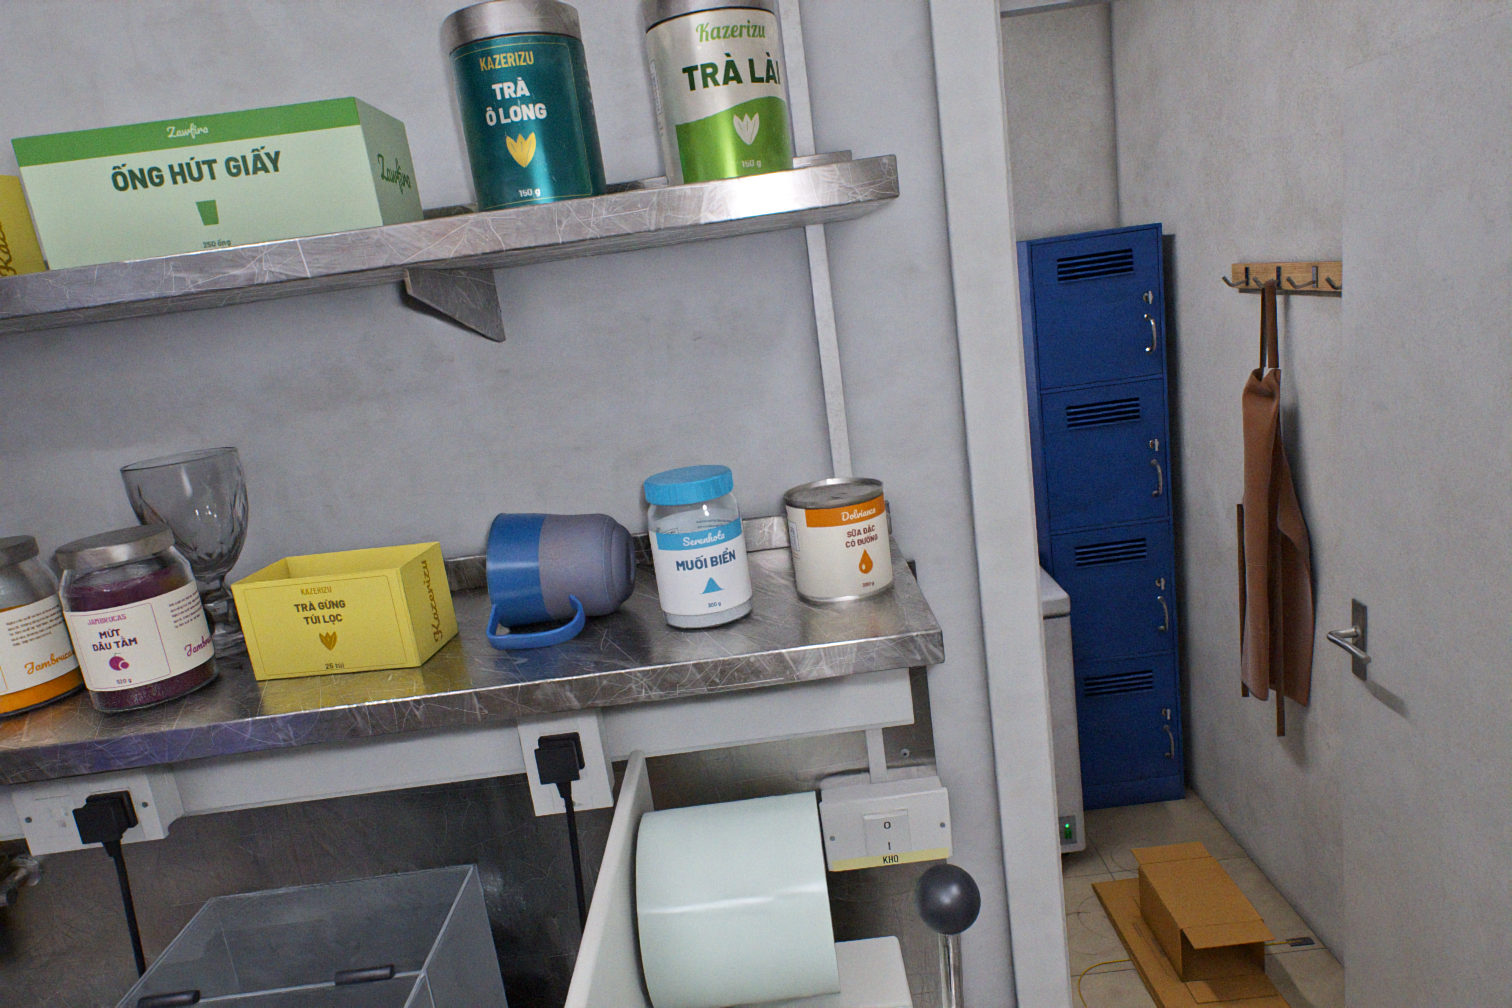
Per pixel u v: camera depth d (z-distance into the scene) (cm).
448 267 70.7
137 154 64.6
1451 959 174.9
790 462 90.6
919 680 94.9
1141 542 305.5
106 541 71.9
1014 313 86.5
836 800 94.7
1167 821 314.9
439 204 85.4
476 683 68.4
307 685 72.6
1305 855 258.5
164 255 61.1
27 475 90.6
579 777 86.7
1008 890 99.5
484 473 90.8
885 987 80.6
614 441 90.1
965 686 95.7
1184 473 302.3
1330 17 201.6
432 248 60.9
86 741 68.3
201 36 82.3
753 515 91.8
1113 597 309.8
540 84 64.3
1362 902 202.3
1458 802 166.9
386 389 89.0
